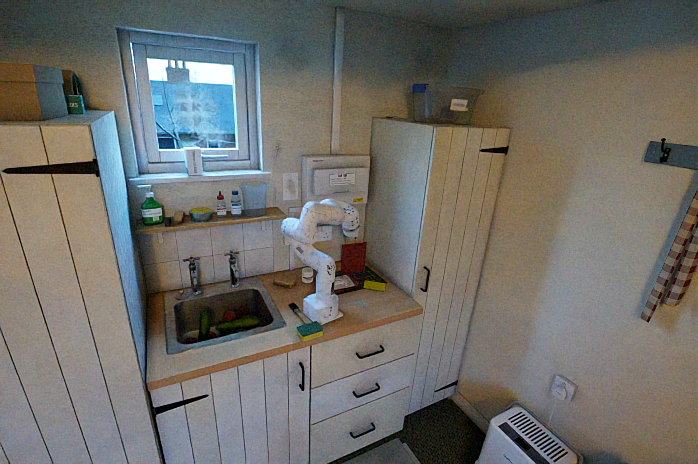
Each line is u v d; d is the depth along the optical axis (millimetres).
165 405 1213
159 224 1466
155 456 1224
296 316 1536
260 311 1711
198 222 1513
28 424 985
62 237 871
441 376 2111
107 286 960
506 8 1438
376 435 1869
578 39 1351
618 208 1305
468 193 1668
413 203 1641
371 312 1597
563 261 1521
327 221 1368
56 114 937
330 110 1744
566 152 1451
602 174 1340
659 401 1257
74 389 1013
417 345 1893
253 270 1844
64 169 824
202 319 1507
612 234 1335
